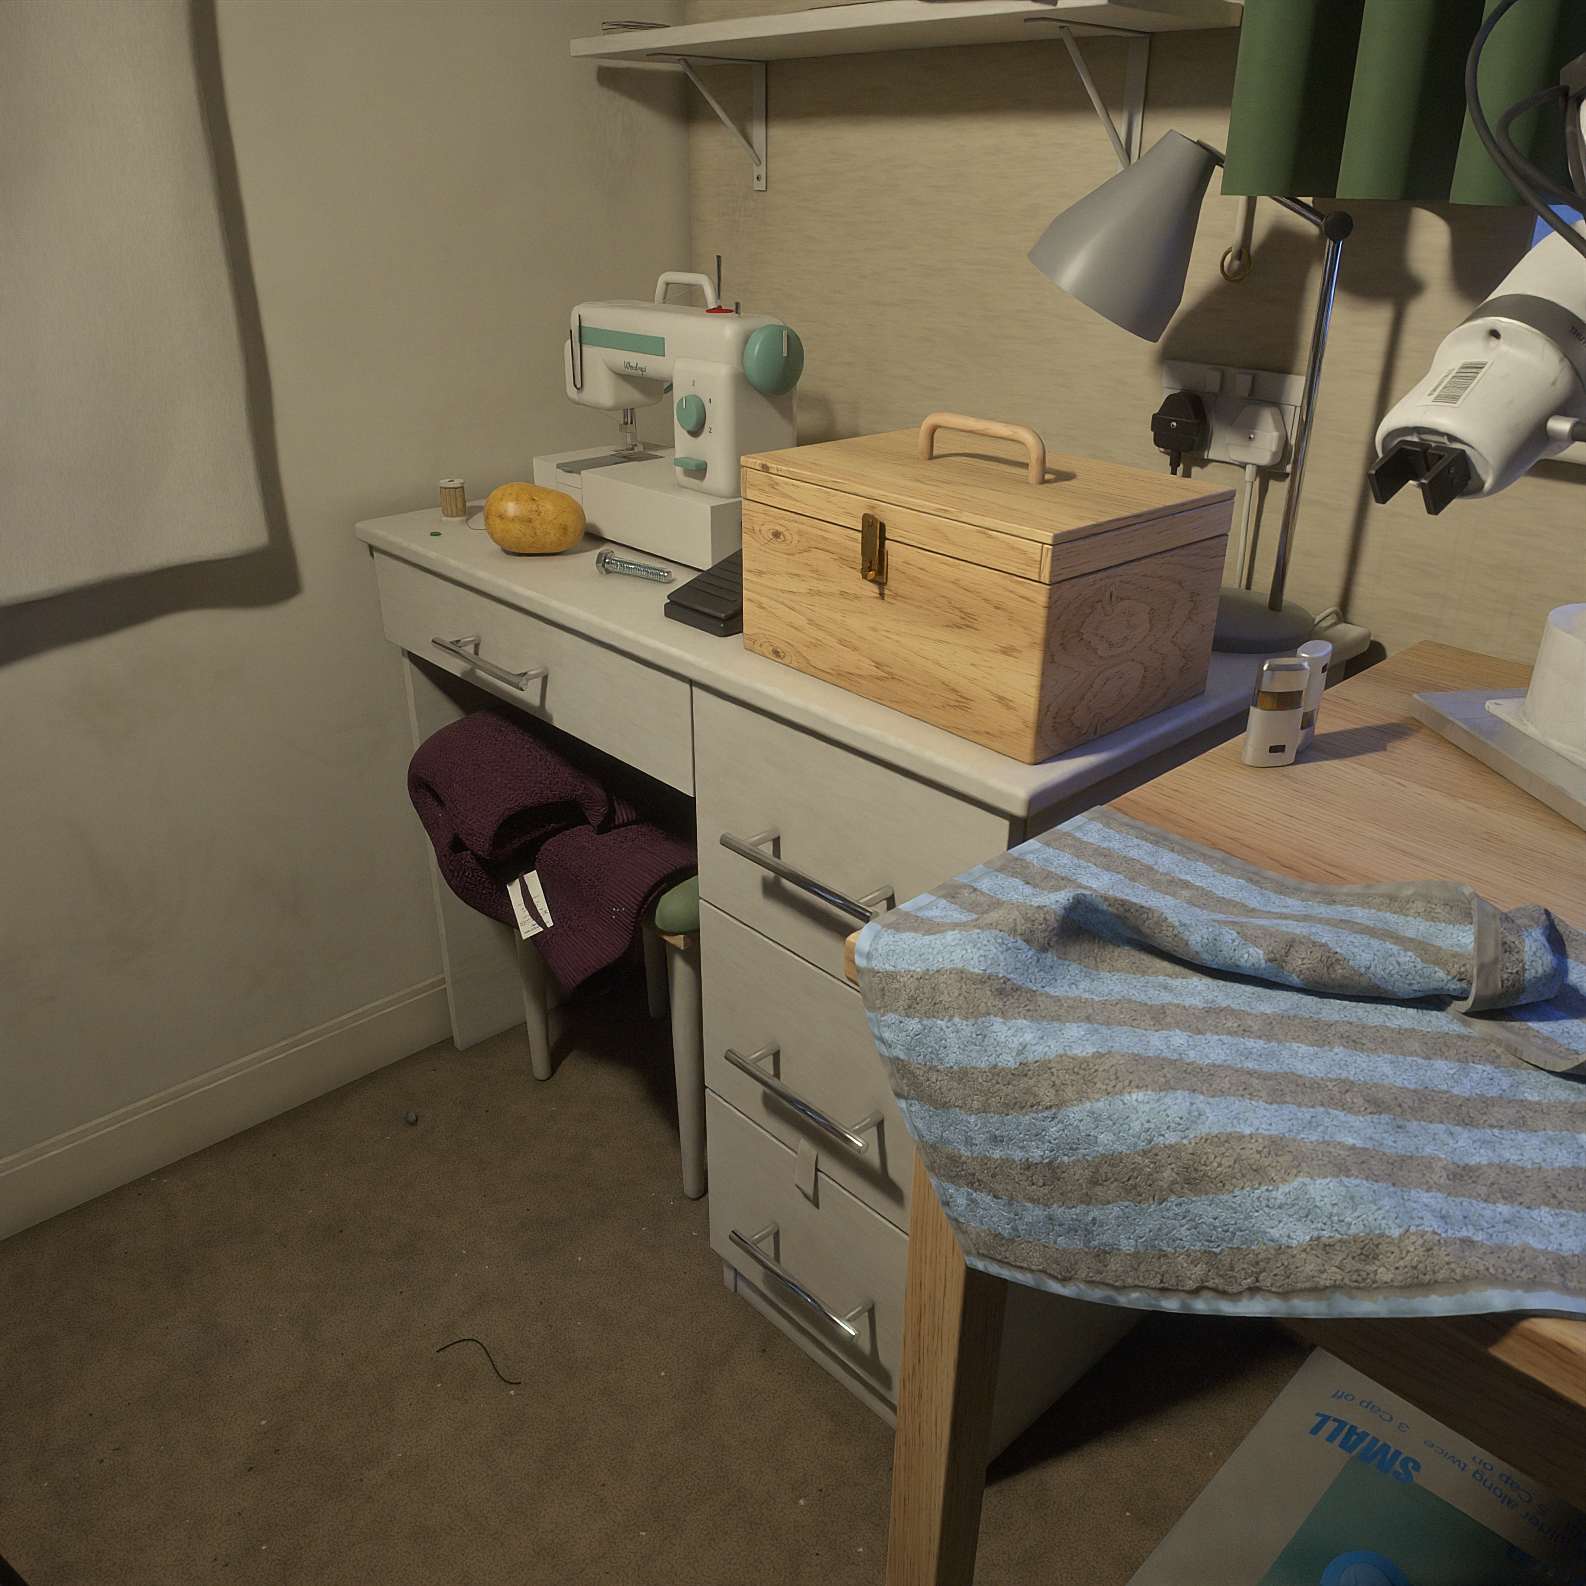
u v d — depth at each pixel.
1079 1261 0.578
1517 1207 0.477
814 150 1.470
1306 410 1.041
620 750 1.199
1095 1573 1.113
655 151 1.590
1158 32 1.134
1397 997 0.591
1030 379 1.348
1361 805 0.793
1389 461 0.597
